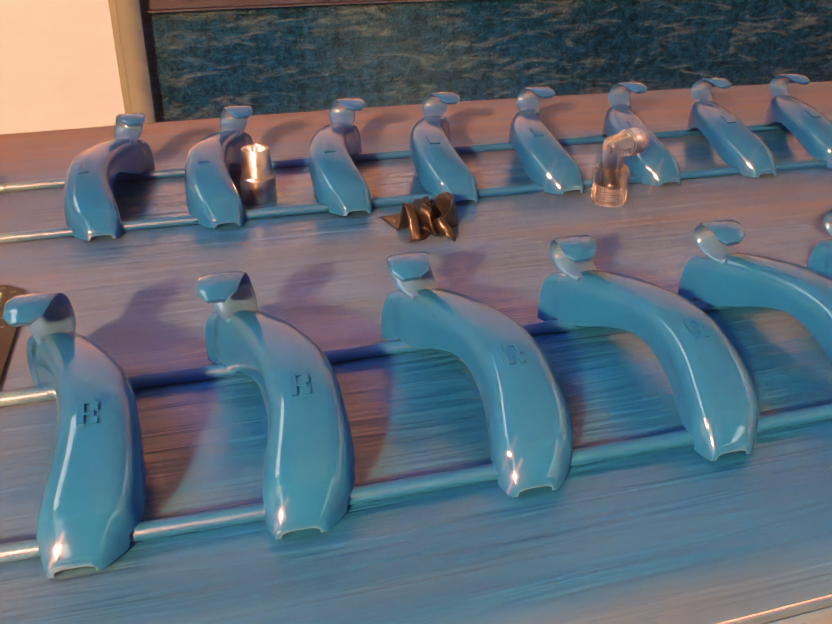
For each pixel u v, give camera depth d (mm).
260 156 706
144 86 1451
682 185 770
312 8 1519
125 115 744
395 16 1564
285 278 593
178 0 1449
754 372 485
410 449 421
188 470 405
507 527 371
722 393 417
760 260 519
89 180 666
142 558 352
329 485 367
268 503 363
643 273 603
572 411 450
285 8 1506
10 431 431
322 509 364
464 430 435
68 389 387
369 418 444
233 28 1498
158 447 420
